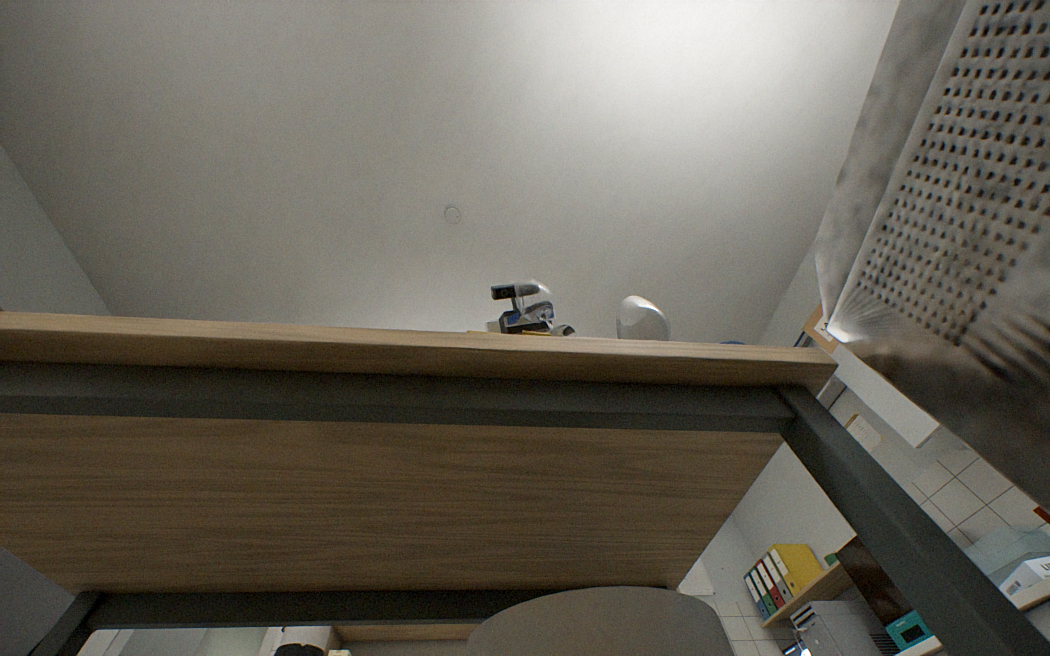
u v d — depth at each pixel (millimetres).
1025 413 299
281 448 532
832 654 1751
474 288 2617
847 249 458
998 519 1577
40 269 2198
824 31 1867
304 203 2243
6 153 2031
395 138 2064
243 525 643
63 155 2048
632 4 1779
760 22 1837
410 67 1885
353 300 2634
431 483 594
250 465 551
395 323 2758
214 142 2041
